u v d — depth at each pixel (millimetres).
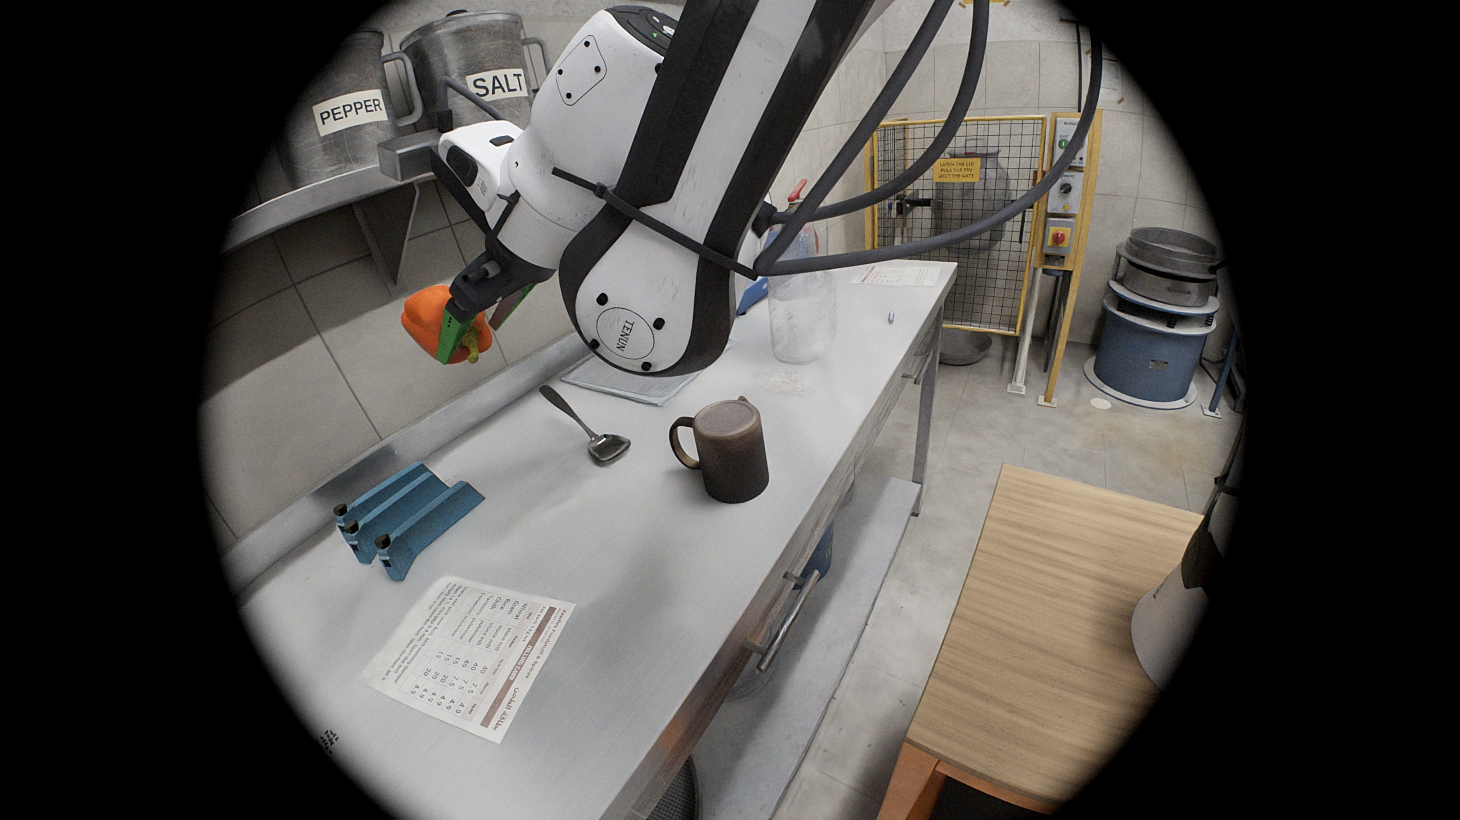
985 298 2539
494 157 301
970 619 416
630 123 242
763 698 1000
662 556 485
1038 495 525
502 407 825
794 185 1618
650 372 252
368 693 381
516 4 689
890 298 982
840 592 1201
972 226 231
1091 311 2249
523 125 576
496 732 346
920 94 2174
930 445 1870
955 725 341
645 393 775
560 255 327
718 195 188
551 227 300
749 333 938
